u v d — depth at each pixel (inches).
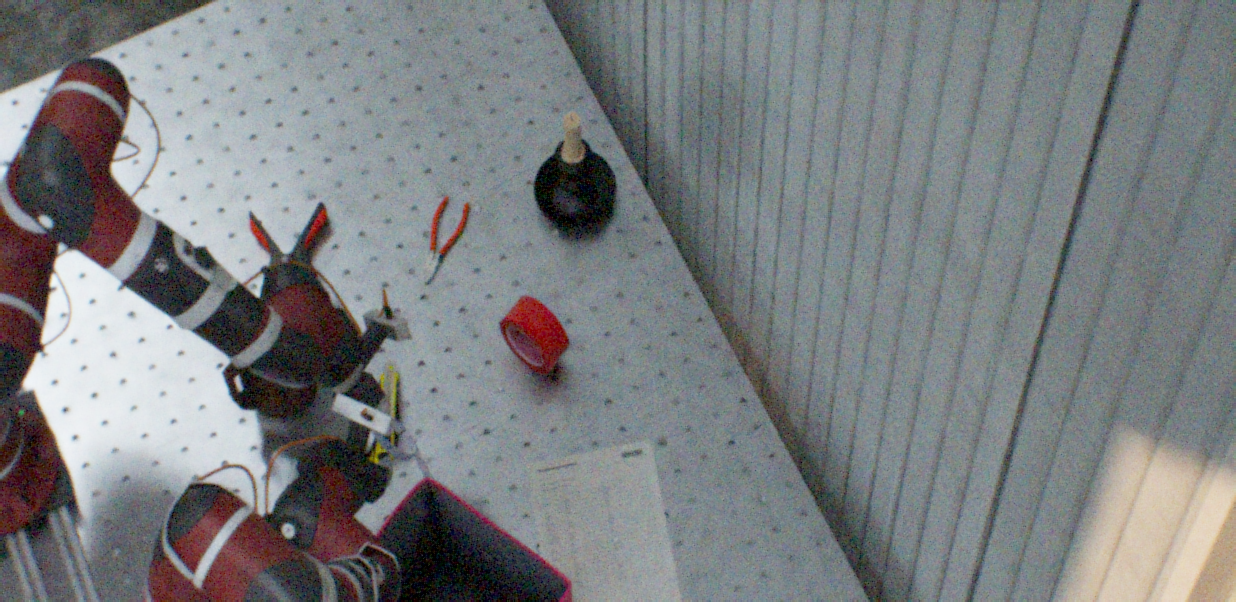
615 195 140.05
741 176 125.29
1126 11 76.34
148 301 110.66
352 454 117.70
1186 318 80.54
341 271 138.63
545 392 134.15
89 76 109.58
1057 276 89.67
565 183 138.86
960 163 94.76
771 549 128.79
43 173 106.20
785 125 114.72
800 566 128.24
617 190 141.42
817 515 129.84
